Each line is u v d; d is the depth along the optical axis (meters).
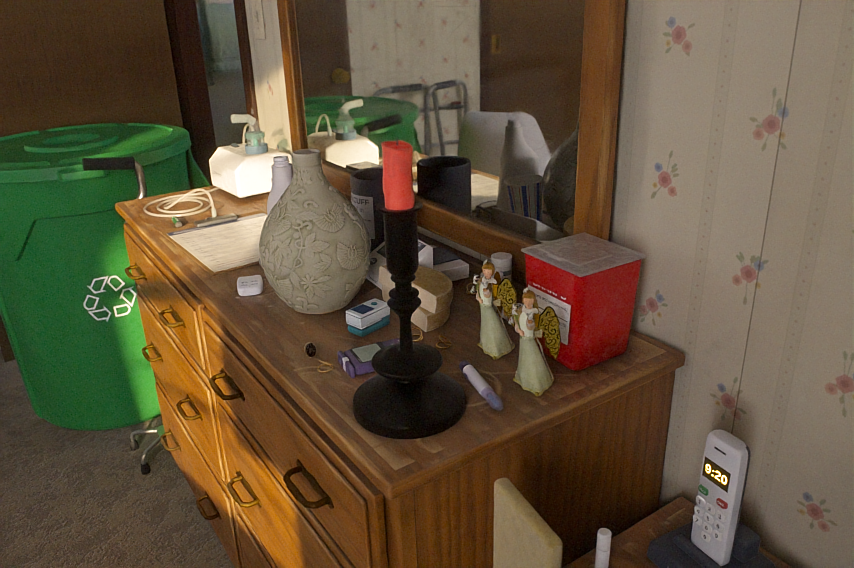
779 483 0.863
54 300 2.009
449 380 0.829
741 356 0.866
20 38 2.343
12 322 2.112
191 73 2.735
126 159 1.793
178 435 1.712
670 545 0.834
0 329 2.576
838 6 0.676
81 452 2.105
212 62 5.538
